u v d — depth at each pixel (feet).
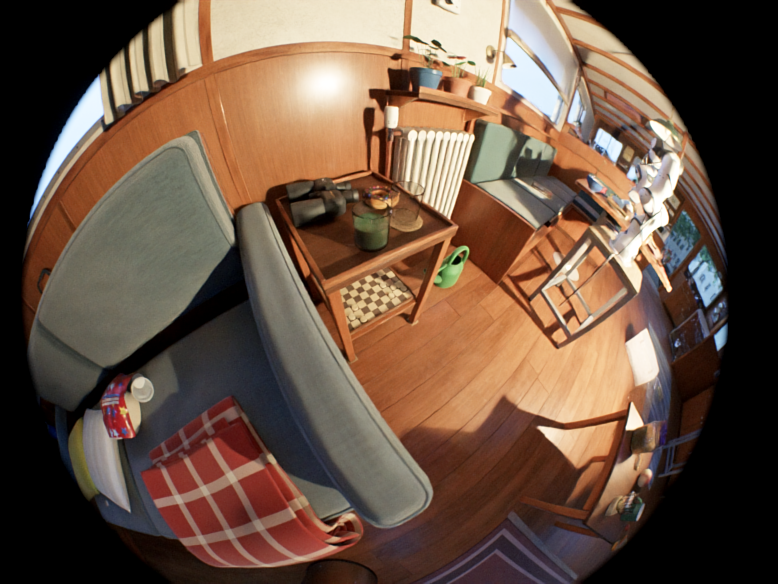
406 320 3.137
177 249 0.989
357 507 0.509
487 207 2.960
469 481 1.748
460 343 2.925
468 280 3.630
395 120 1.565
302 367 0.812
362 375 2.646
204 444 0.747
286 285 1.080
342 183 1.749
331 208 1.528
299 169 1.820
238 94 0.839
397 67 1.243
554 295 3.511
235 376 1.223
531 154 3.281
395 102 1.511
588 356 2.625
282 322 0.936
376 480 0.556
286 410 1.158
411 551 1.124
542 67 1.184
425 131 1.819
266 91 0.964
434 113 1.970
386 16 0.598
